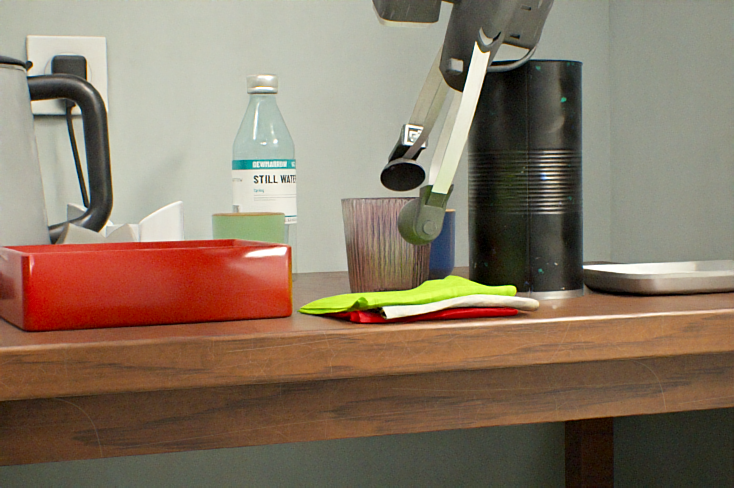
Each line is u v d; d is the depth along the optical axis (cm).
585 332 98.7
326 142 154.2
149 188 147.7
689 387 106.5
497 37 103.4
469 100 104.4
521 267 111.9
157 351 88.3
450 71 103.4
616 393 104.3
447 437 160.7
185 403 93.2
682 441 152.7
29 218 121.1
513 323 96.8
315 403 96.3
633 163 161.0
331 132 154.3
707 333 102.1
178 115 148.4
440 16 158.1
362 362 93.1
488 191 112.9
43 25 143.3
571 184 113.0
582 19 164.3
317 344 91.9
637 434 162.1
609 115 166.1
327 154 154.3
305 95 153.1
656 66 155.4
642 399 105.1
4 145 119.4
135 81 146.7
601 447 157.2
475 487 162.2
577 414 103.3
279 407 95.4
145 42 146.9
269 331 91.4
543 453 165.1
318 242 154.4
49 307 93.2
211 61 149.4
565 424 160.0
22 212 120.4
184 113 148.6
